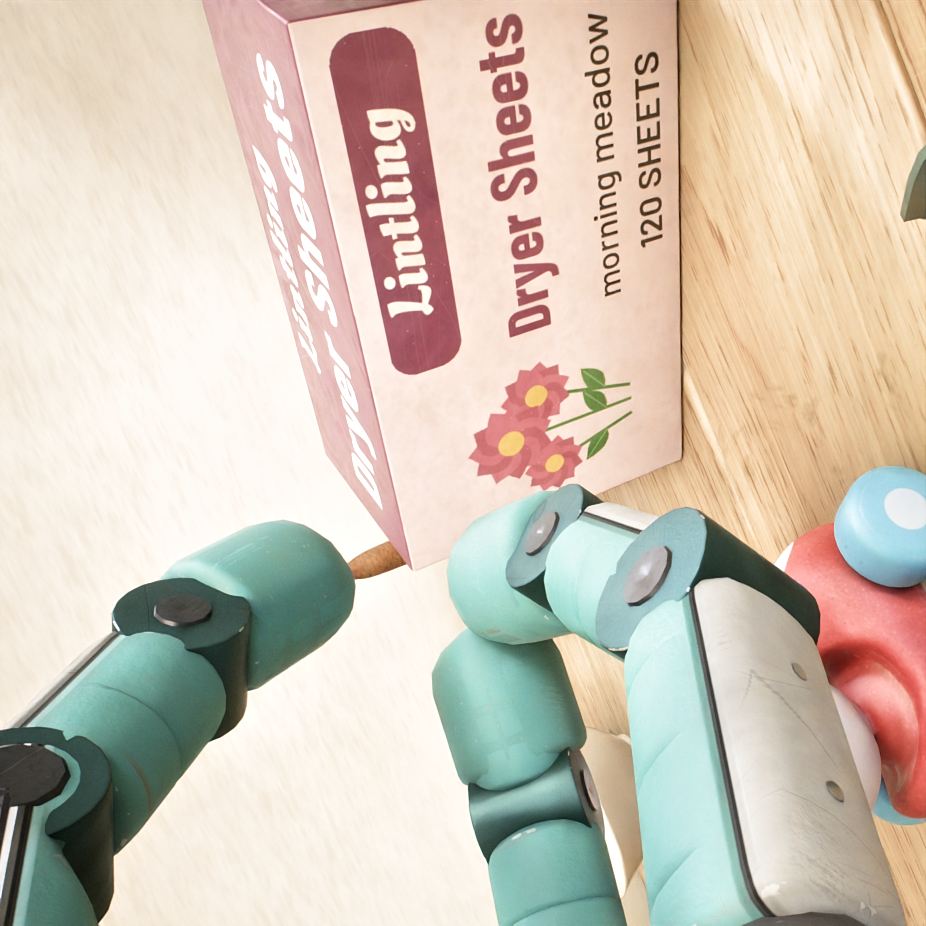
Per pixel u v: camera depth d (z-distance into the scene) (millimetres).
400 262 299
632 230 339
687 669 107
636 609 121
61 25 595
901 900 406
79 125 594
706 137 321
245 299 623
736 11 289
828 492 340
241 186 628
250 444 616
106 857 124
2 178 575
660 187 337
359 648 631
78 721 128
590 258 335
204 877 584
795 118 286
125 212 600
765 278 324
